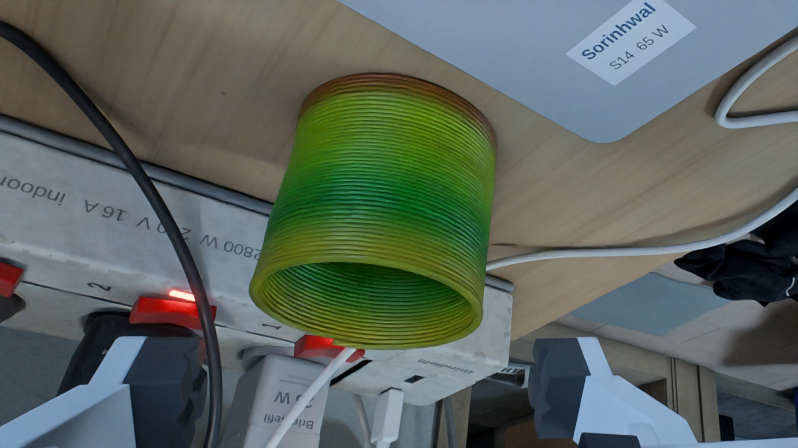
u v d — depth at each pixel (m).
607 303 2.142
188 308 0.245
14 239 0.214
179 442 0.133
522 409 3.171
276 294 0.211
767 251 1.829
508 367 2.617
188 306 0.246
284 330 0.273
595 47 0.181
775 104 0.229
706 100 0.226
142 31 0.197
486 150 0.229
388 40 0.201
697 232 0.300
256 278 0.188
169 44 0.201
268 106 0.225
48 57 0.202
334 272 0.235
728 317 2.263
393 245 0.184
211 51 0.204
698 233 0.301
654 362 2.506
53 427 0.112
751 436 3.647
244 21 0.194
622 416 0.147
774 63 0.207
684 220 0.292
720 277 1.834
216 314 0.258
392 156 0.200
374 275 0.243
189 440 0.136
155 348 0.135
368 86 0.211
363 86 0.211
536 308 0.367
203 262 0.247
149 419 0.130
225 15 0.192
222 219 0.258
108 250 0.229
